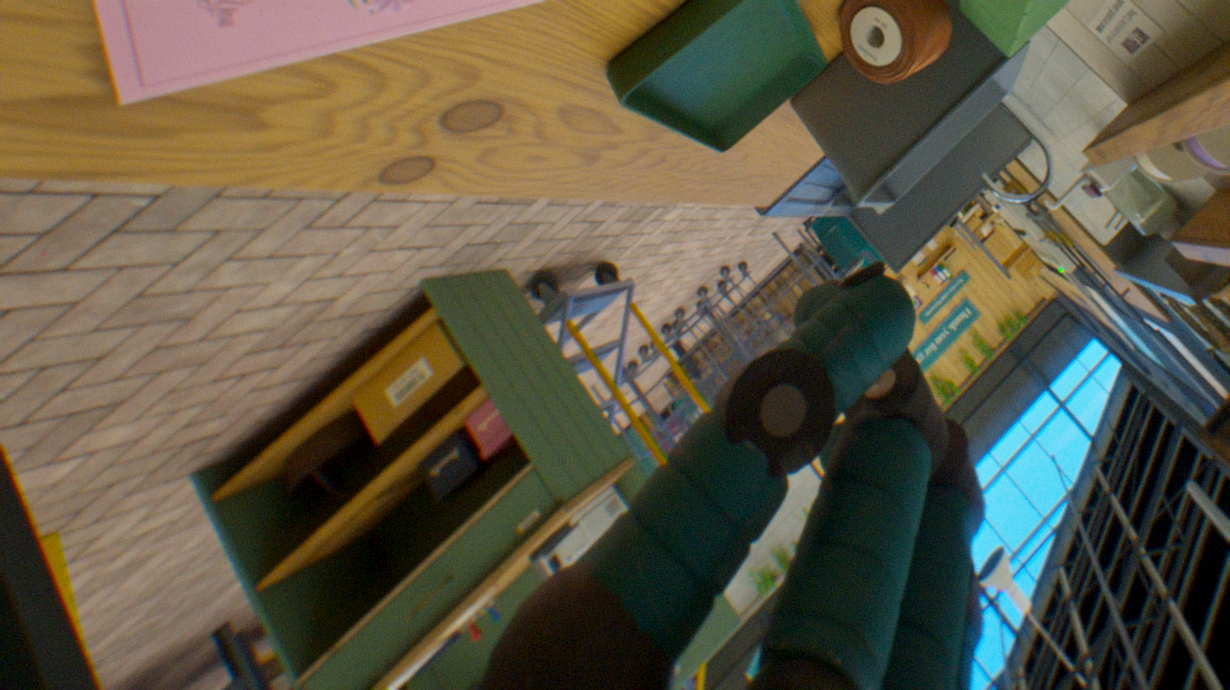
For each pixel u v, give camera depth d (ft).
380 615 6.898
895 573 0.322
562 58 1.367
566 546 7.461
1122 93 3.860
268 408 7.505
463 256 8.180
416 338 7.906
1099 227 8.230
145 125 0.838
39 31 0.685
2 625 3.538
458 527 8.349
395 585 8.149
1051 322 40.500
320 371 7.736
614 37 1.448
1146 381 20.334
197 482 7.324
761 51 2.059
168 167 0.904
